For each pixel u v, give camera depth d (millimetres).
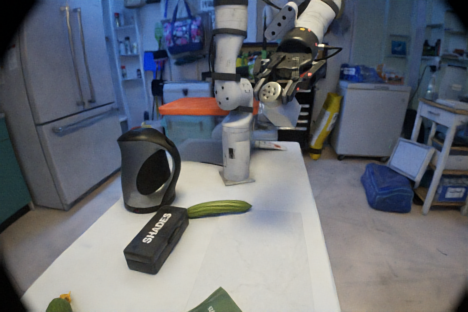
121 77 3269
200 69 3101
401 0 2411
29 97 1409
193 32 2475
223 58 613
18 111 1471
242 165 753
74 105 1770
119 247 502
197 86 2738
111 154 2283
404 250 1400
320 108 3085
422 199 1751
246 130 716
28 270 1220
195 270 448
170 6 2814
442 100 1548
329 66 2854
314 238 528
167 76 3133
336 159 2804
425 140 2386
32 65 1345
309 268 449
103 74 2079
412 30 2474
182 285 415
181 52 2607
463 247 1353
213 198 690
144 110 3482
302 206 648
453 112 1390
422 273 1216
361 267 1303
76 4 1629
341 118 2565
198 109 824
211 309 319
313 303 378
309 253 486
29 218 1709
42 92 1459
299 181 783
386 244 1463
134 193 594
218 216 610
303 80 369
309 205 652
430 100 1709
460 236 1458
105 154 2193
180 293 399
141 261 424
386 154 2602
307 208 638
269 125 2592
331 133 2994
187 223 568
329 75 2898
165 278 429
